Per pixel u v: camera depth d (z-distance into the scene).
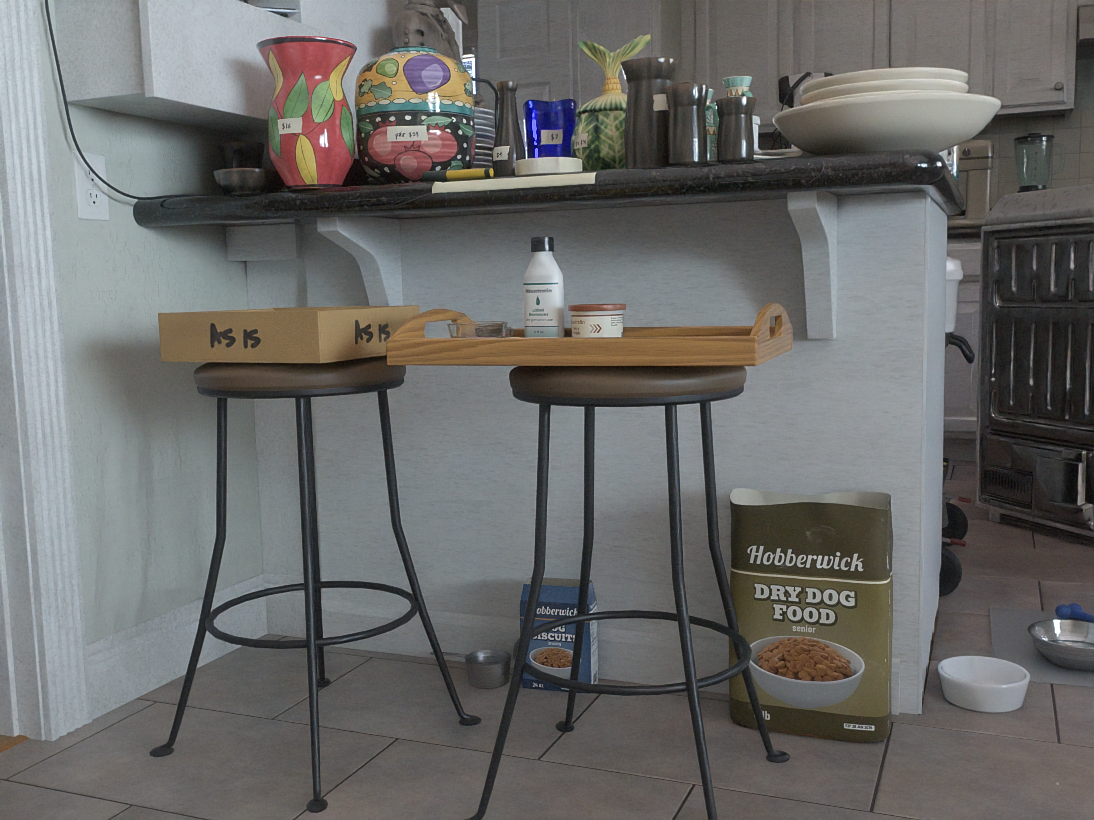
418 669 2.142
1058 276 2.984
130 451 2.019
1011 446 3.184
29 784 1.689
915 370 1.799
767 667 1.789
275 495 2.355
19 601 1.830
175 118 2.058
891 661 1.777
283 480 2.343
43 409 1.816
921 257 1.775
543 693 2.000
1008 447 3.209
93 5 1.807
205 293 2.200
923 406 1.801
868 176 1.520
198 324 1.645
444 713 1.918
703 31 4.777
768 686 1.792
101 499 1.957
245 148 2.156
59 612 1.857
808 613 1.754
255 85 1.993
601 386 1.381
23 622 1.832
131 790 1.655
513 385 1.494
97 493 1.948
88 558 1.932
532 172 1.722
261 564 2.387
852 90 1.574
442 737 1.817
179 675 2.135
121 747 1.812
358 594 2.268
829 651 1.747
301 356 1.570
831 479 1.872
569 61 4.418
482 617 2.159
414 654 2.220
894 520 1.840
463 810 1.563
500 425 2.098
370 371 1.655
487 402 2.103
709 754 1.727
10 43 1.738
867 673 1.731
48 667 1.834
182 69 1.816
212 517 2.234
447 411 2.138
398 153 1.855
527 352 1.410
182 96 1.817
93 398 1.934
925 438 1.806
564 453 2.054
